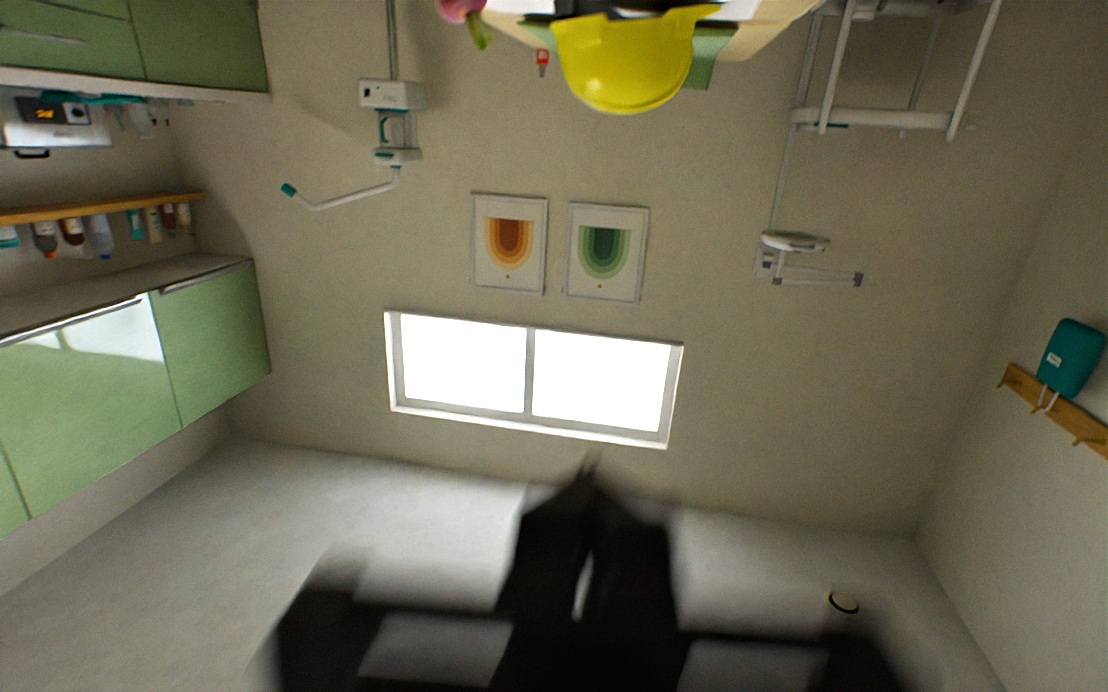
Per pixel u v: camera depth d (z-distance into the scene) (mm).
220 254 2704
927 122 1630
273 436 3116
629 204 2306
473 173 2366
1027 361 2063
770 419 2564
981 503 2219
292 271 2695
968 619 2218
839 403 2478
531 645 123
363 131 2378
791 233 1987
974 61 1547
